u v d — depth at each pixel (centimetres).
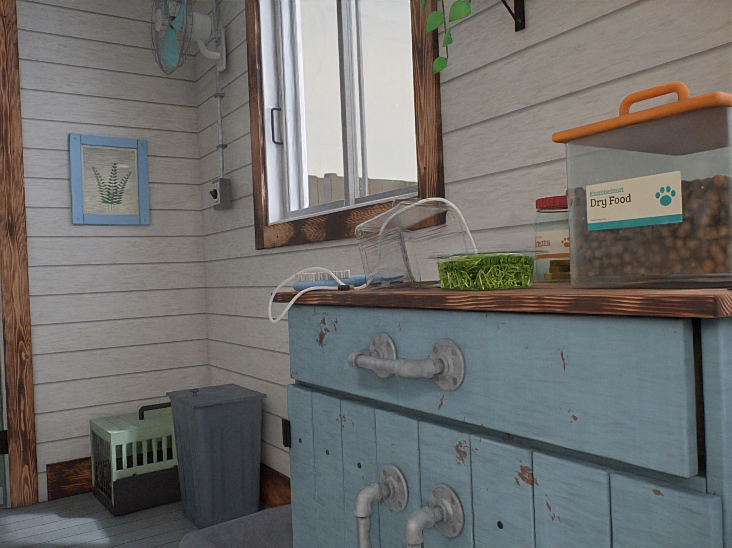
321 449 109.4
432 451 84.1
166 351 276.5
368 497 87.8
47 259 252.1
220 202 247.9
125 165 267.8
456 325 79.2
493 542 75.3
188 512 222.4
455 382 79.0
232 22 248.1
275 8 228.9
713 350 54.8
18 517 233.1
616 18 108.8
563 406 65.8
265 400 235.8
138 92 272.1
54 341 252.9
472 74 138.5
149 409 250.8
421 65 149.8
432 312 83.0
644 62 104.8
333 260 190.8
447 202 107.0
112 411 264.2
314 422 111.1
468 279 82.1
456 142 143.6
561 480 66.5
